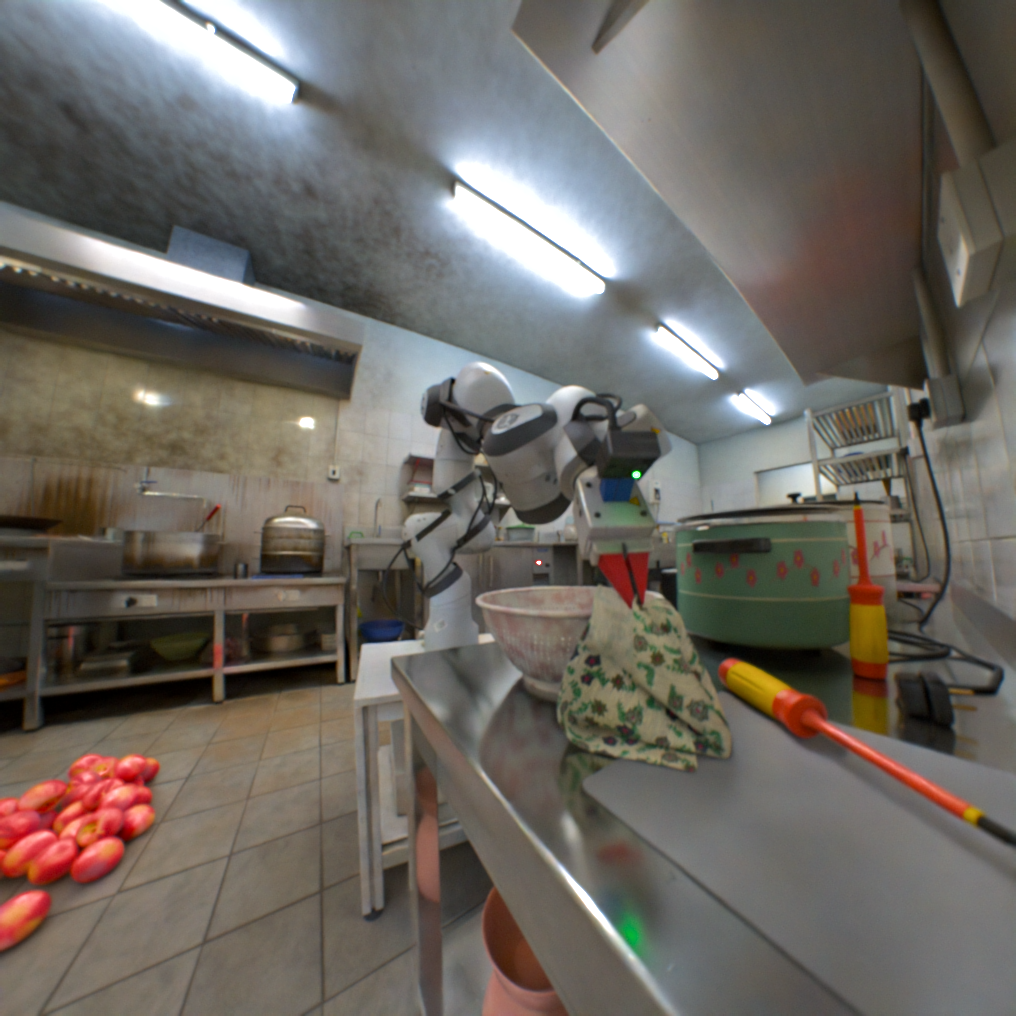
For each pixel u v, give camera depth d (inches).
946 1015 2.48
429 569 30.78
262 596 56.20
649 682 7.94
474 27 37.45
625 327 104.35
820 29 9.02
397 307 94.01
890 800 5.24
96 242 42.60
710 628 16.04
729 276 20.23
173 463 67.75
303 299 86.59
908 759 6.27
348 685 63.45
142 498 63.50
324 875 22.85
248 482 76.11
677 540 19.56
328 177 56.04
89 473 58.49
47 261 39.84
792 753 7.02
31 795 22.64
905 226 15.48
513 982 10.26
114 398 61.94
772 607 13.86
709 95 11.09
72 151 46.50
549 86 43.89
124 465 61.98
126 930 17.44
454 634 29.93
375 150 52.13
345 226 66.60
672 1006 2.87
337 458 90.07
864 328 24.03
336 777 35.12
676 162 13.65
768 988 2.92
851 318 23.05
